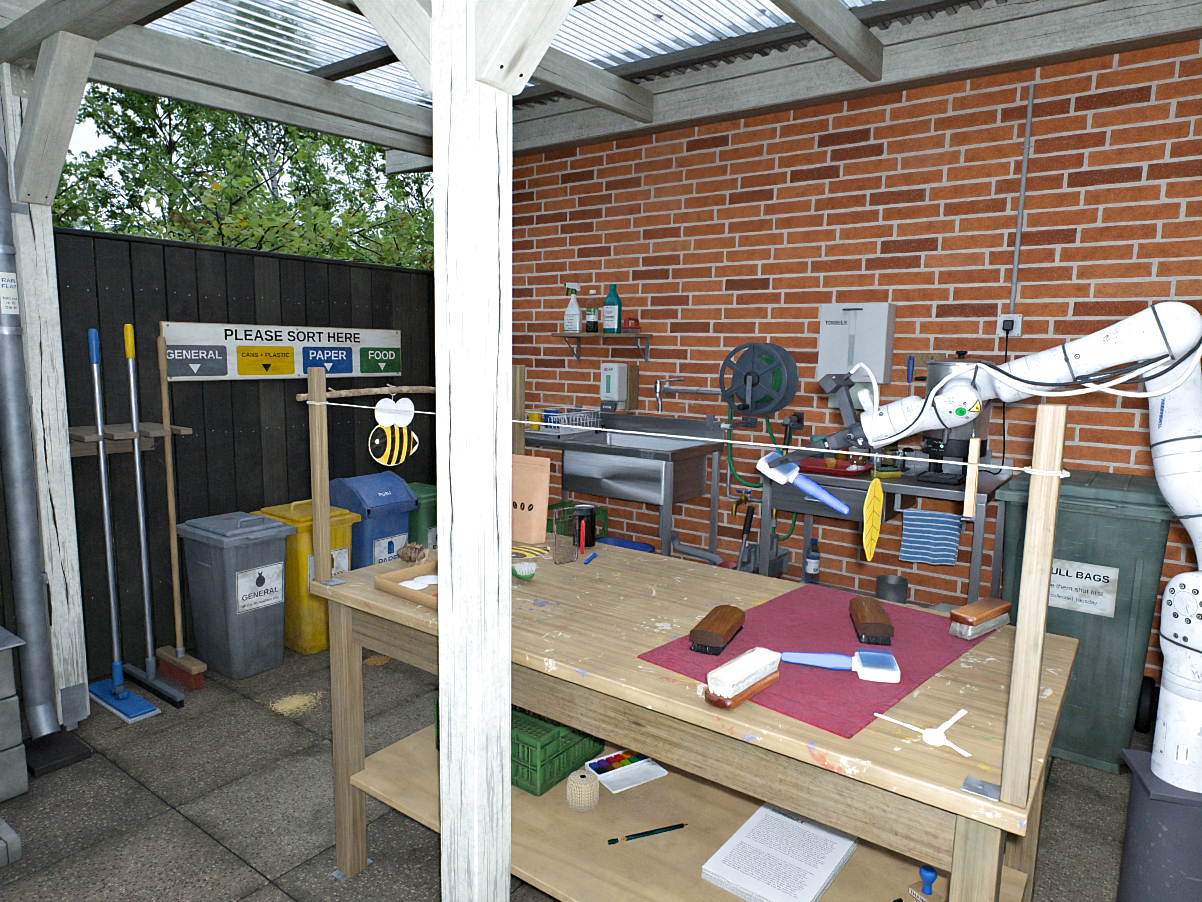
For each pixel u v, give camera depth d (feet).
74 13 6.444
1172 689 3.846
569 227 13.707
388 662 10.563
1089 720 8.113
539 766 5.910
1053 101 9.259
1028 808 3.179
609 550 7.097
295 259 11.514
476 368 4.116
